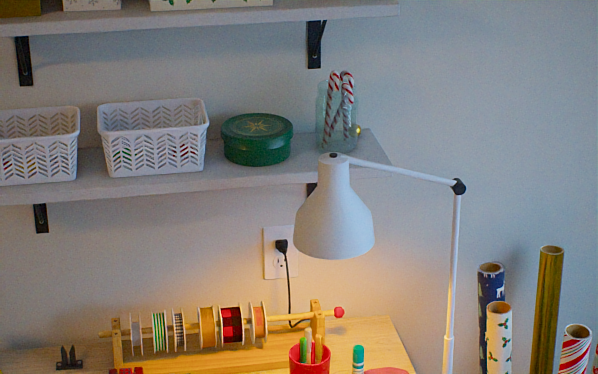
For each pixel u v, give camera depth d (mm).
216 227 2136
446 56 2072
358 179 2147
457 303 2312
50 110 1951
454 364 2377
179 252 2144
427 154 2152
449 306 1911
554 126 2176
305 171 1922
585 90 2155
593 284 2355
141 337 2030
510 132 2164
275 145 1926
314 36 2005
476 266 2281
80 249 2103
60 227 2077
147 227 2109
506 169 2198
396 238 2219
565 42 2104
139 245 2122
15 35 1729
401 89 2084
